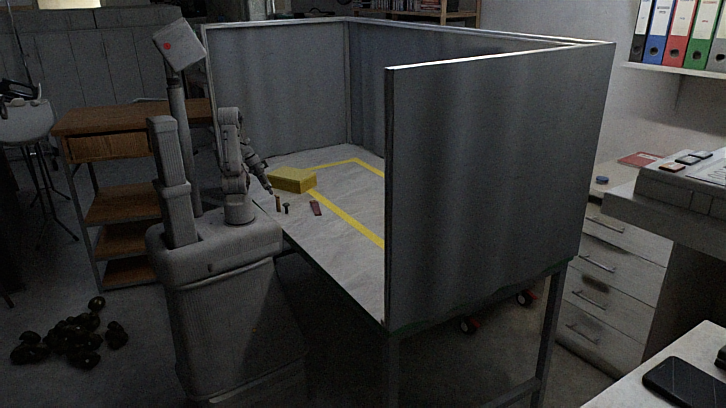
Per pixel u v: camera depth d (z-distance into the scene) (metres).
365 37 2.546
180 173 1.606
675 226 0.321
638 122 2.392
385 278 1.284
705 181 0.320
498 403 1.822
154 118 1.562
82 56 5.122
